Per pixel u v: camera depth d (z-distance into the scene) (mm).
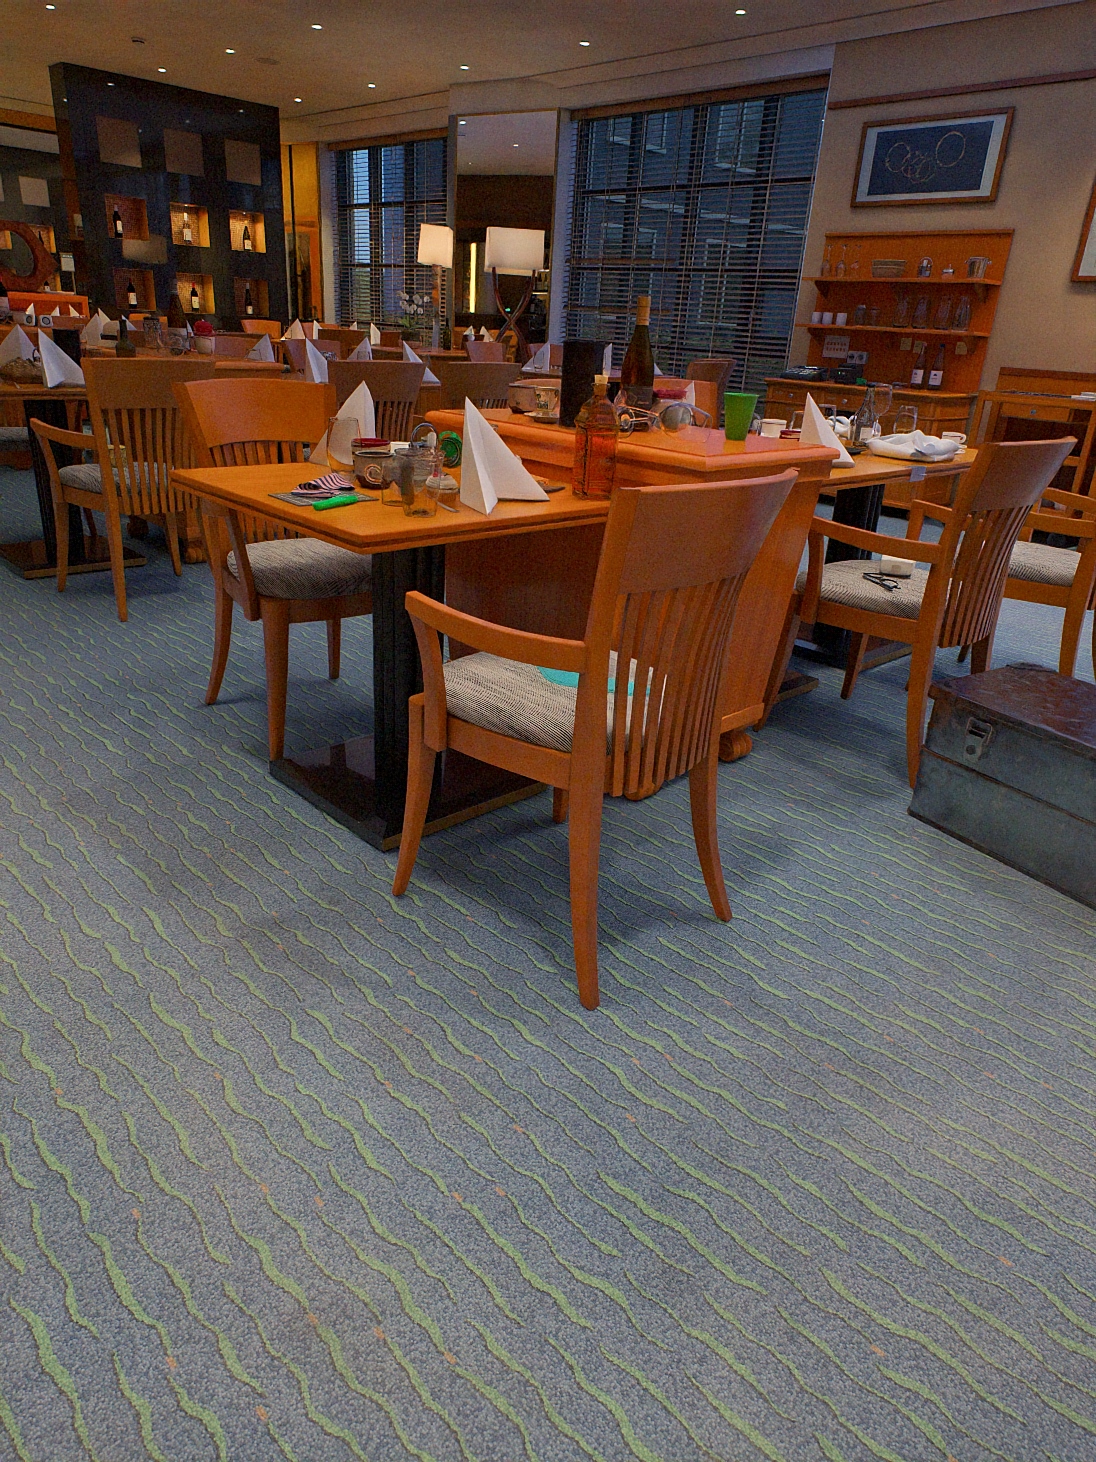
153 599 3827
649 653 1549
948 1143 1464
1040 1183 1406
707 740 1804
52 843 2108
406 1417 1061
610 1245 1270
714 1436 1061
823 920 1999
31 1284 1179
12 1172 1324
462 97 8830
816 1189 1371
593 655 1507
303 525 1812
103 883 1977
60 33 8022
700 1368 1128
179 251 10228
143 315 9499
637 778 1652
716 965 1837
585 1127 1451
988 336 6261
